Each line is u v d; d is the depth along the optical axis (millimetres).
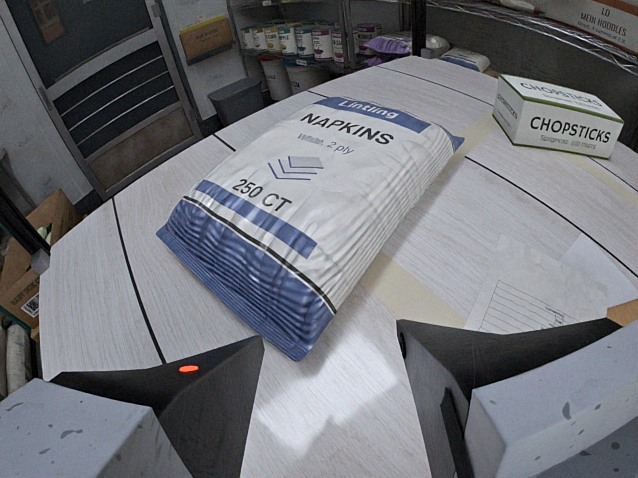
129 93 1665
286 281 207
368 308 245
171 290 283
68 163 1546
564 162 335
